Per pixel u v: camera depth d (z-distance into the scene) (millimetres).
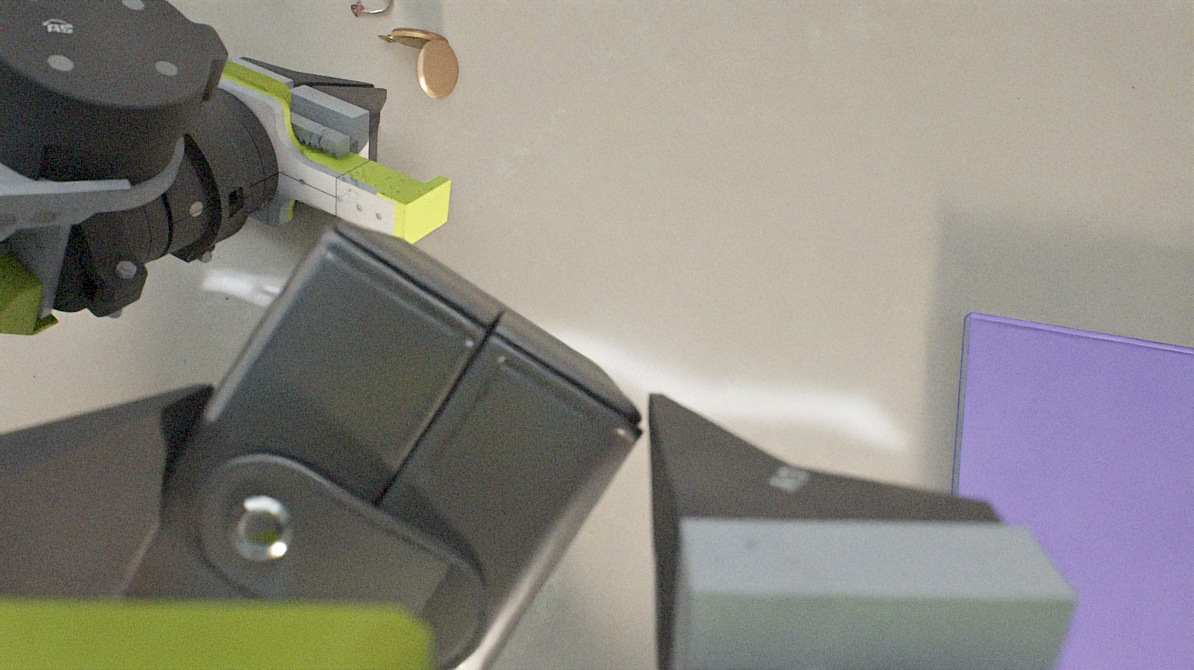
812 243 438
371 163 360
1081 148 448
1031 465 390
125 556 122
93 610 58
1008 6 475
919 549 85
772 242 439
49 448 109
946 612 79
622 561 395
